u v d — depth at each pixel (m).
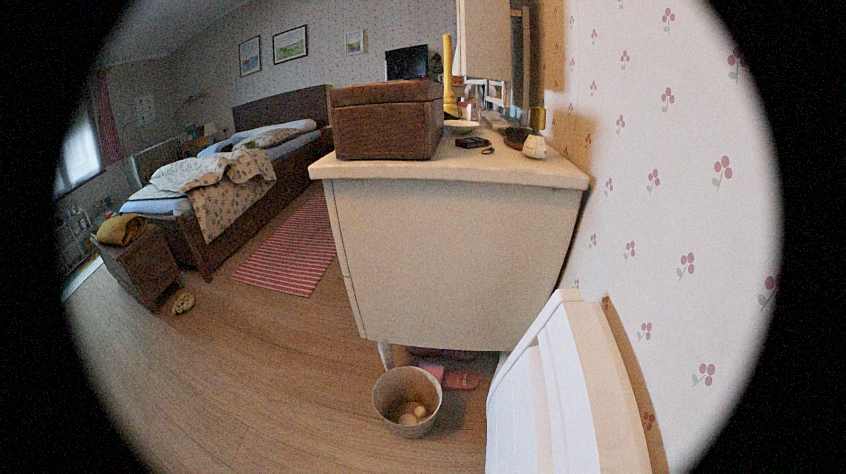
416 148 0.355
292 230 1.686
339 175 0.379
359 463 0.512
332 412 0.662
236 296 1.104
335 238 0.462
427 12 1.899
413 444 0.578
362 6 1.912
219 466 0.375
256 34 2.084
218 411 0.558
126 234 0.709
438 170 0.354
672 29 0.099
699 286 0.113
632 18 0.151
